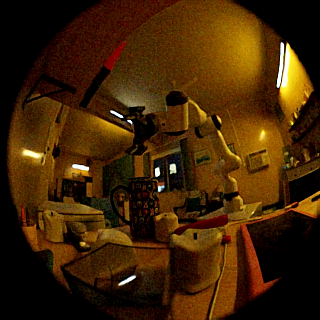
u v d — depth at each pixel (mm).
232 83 2292
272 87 1637
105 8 72
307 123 758
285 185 364
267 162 2153
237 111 3005
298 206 155
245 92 2510
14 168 98
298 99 823
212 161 3235
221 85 2410
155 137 4320
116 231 162
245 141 2745
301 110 749
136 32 1155
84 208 467
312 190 209
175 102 411
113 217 1349
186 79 2299
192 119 615
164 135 4570
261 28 621
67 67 175
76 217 333
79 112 2680
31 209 240
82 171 5730
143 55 1642
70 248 139
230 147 2990
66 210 310
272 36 542
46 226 126
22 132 134
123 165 5497
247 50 1297
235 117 3026
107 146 5184
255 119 2616
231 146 2976
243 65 1701
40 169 525
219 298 50
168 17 939
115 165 5816
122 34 156
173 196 3778
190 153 3743
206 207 2770
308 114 623
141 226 306
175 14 882
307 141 861
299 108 803
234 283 66
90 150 5135
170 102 419
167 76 2201
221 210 820
